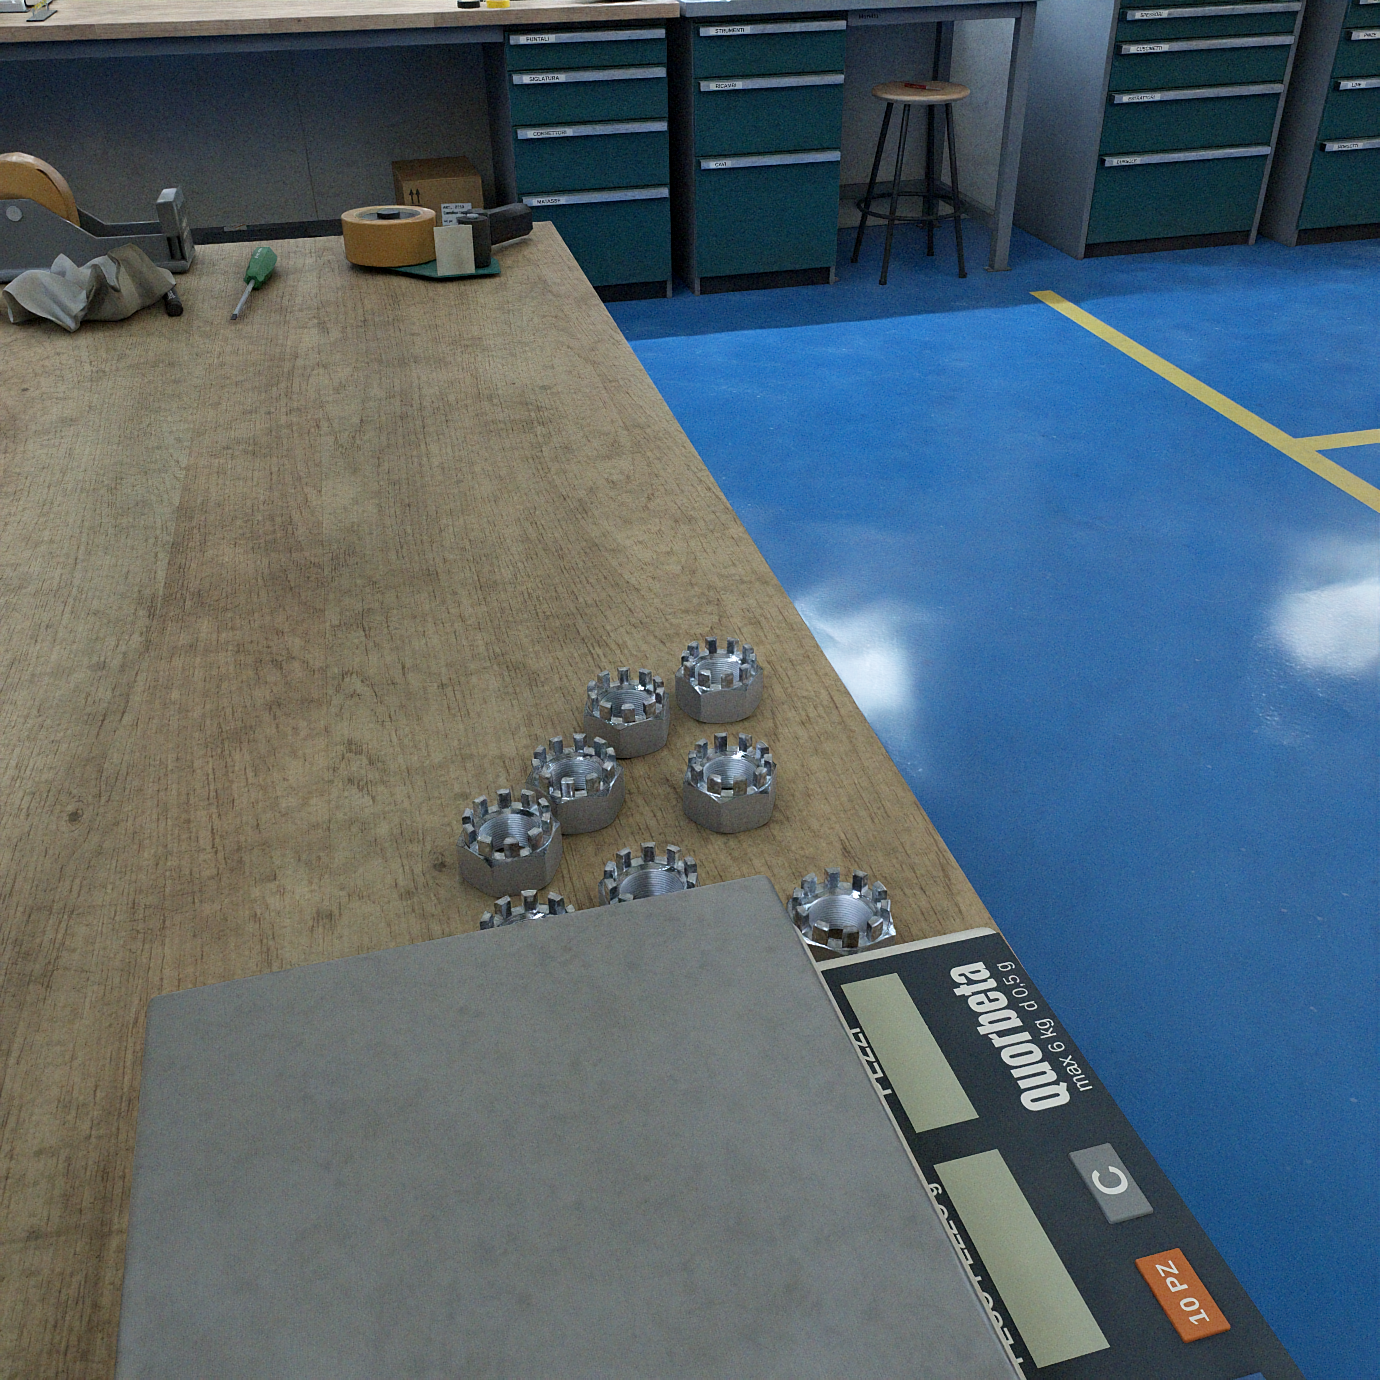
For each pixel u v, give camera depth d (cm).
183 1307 36.1
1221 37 458.1
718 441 348.3
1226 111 472.2
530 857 65.1
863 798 72.4
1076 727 235.9
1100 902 197.6
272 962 62.4
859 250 487.3
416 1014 44.8
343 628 88.6
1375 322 422.7
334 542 99.4
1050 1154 46.3
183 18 379.5
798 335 420.3
